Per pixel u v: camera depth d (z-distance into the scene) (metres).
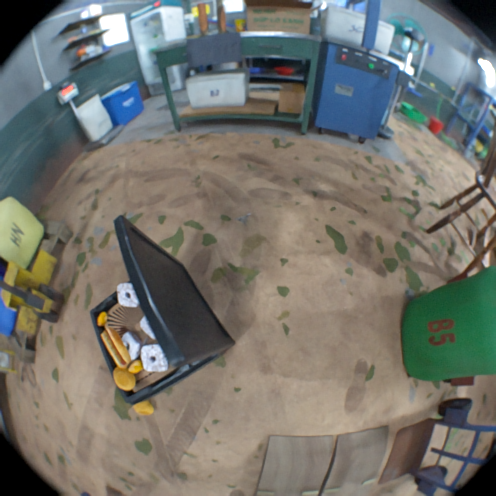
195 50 0.725
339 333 0.641
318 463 0.351
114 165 1.238
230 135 1.315
